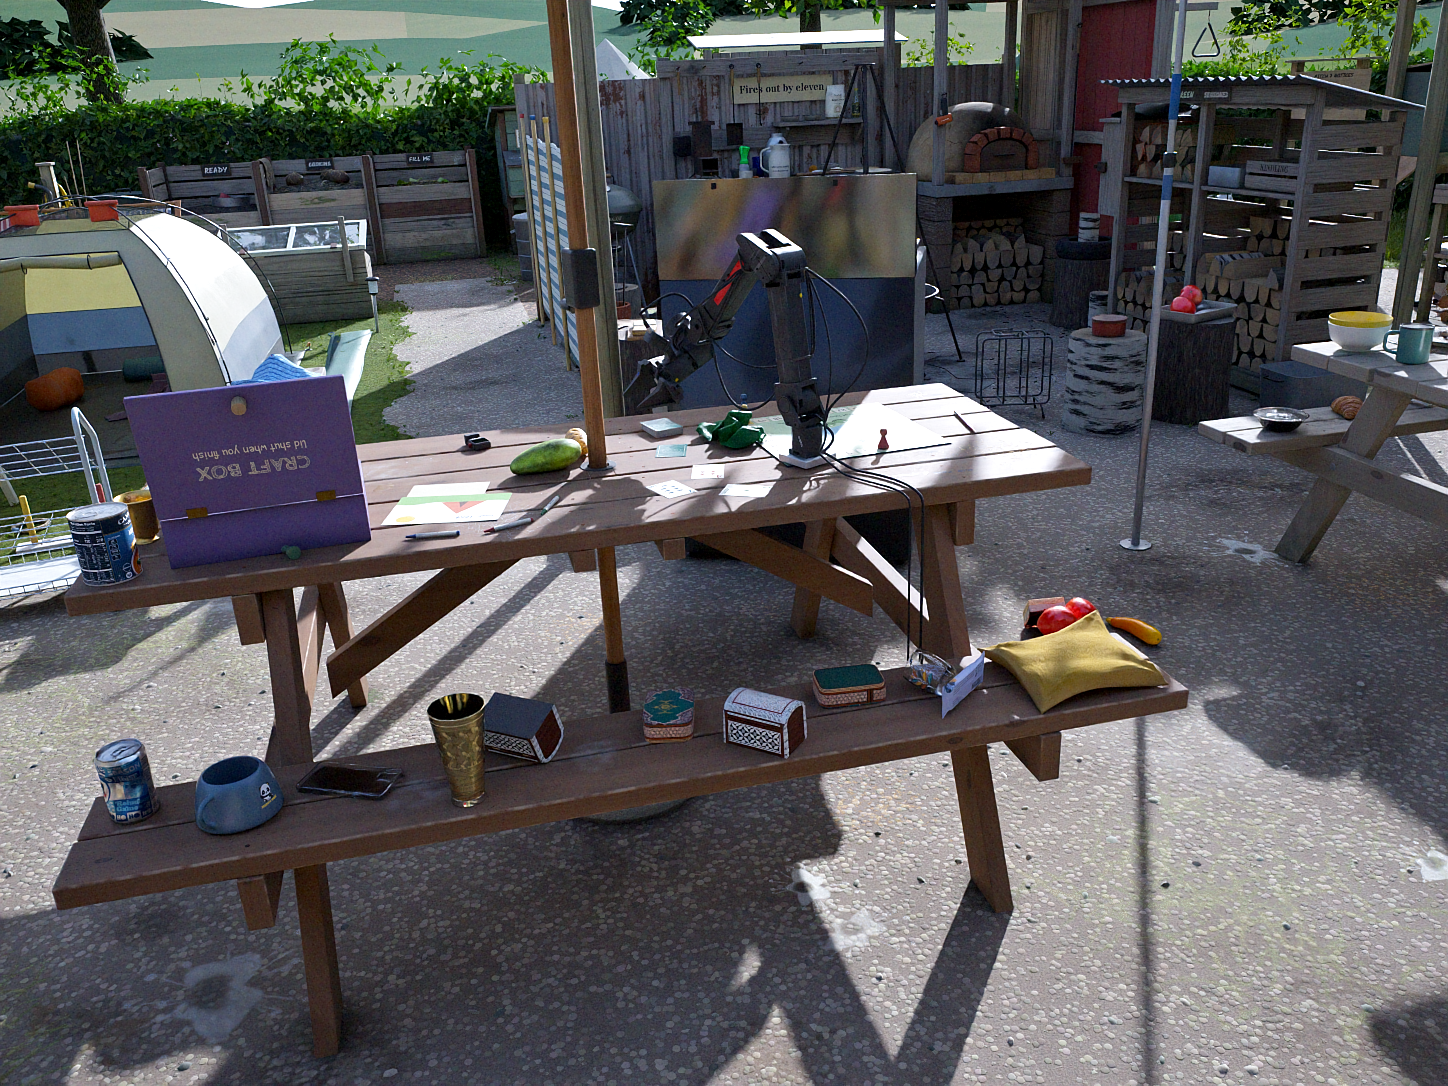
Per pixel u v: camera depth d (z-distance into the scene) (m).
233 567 1.928
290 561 1.942
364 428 5.546
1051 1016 1.923
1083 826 2.400
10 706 3.084
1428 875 2.212
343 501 1.981
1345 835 2.336
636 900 2.241
